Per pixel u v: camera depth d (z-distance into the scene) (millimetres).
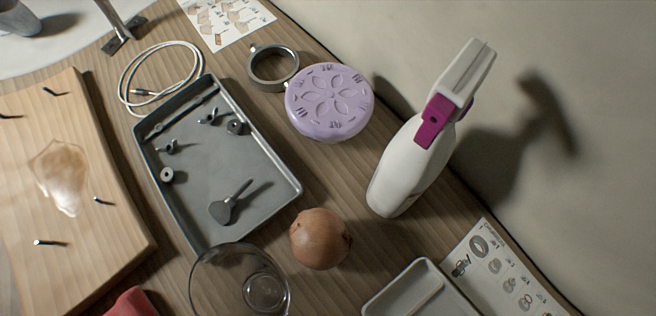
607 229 254
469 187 441
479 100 328
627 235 243
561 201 288
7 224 360
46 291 324
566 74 211
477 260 387
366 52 458
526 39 227
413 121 290
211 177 431
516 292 363
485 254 391
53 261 339
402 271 378
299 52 535
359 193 430
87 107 453
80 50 554
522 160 316
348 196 428
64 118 442
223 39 549
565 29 191
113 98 494
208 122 462
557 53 207
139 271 367
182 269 375
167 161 439
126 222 370
